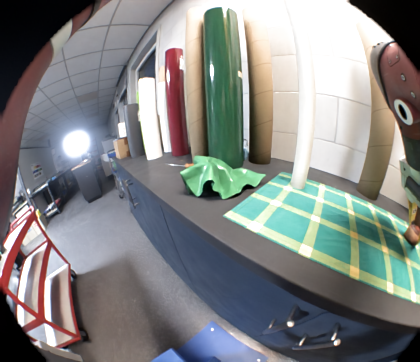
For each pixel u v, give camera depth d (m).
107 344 0.351
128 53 0.845
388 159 0.157
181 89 0.483
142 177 0.411
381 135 0.148
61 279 0.510
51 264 0.715
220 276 0.297
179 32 0.420
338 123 0.303
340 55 0.135
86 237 1.329
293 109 0.396
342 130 0.304
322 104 0.310
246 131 0.587
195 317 0.730
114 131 3.521
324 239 0.155
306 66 0.140
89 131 4.594
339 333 0.097
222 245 0.176
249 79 0.327
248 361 0.420
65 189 2.647
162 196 0.285
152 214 0.531
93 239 1.318
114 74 1.260
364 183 0.247
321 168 0.427
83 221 1.649
